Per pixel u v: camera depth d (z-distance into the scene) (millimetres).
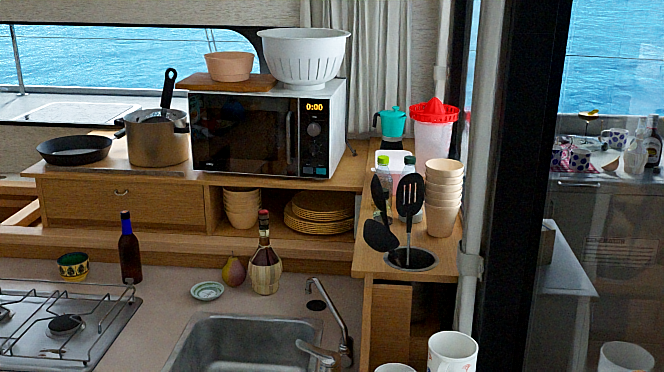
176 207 1944
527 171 1080
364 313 1254
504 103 1046
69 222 2020
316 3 2151
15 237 1961
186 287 1841
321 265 1916
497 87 1144
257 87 1837
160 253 1955
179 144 2021
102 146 2171
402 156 1838
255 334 1698
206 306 1743
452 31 2053
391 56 2173
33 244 1964
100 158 2057
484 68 1053
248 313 1711
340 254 1874
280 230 2001
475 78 1160
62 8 2276
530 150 1067
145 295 1796
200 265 1956
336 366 1265
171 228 1993
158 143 1975
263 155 1892
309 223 1933
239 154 1904
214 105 1851
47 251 1991
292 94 1827
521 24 997
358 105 2214
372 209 1660
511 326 1188
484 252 1213
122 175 1933
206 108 1859
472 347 1114
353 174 1963
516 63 1019
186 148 2062
